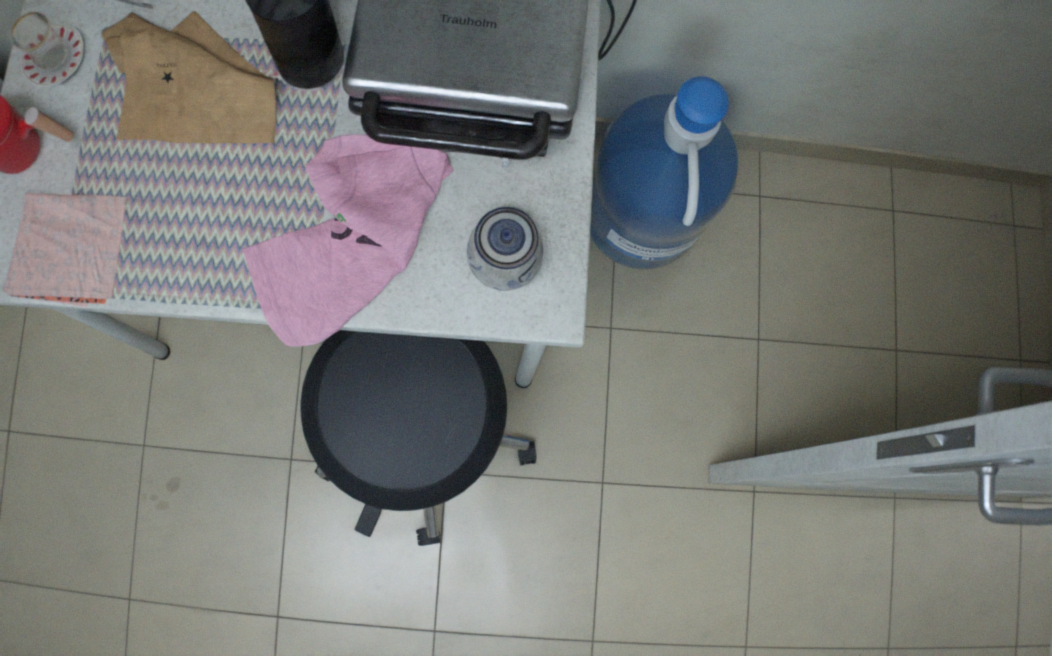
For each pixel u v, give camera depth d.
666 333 1.983
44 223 1.212
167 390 1.928
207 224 1.222
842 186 2.056
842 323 1.998
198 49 1.230
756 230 2.030
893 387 1.976
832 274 2.017
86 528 1.870
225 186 1.232
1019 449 0.761
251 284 1.209
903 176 2.066
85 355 1.936
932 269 2.028
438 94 1.144
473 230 1.155
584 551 1.896
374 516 1.537
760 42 1.591
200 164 1.237
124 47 1.221
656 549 1.900
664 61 1.700
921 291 2.018
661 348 1.976
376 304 1.210
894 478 1.367
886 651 1.873
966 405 1.974
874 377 1.979
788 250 2.024
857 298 2.009
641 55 1.685
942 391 1.978
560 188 1.246
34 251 1.205
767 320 1.994
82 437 1.904
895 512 1.927
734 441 1.945
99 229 1.212
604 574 1.888
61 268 1.201
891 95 1.733
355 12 1.175
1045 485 1.411
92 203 1.215
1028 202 2.068
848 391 1.971
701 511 1.917
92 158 1.234
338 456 1.425
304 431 1.449
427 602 1.868
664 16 1.536
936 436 0.911
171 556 1.867
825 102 1.800
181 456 1.904
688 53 1.660
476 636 1.859
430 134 1.142
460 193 1.240
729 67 1.698
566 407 1.948
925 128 1.862
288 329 1.203
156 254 1.212
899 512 1.927
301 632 1.849
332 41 1.183
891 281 2.019
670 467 1.932
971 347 1.998
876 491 1.915
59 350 1.936
